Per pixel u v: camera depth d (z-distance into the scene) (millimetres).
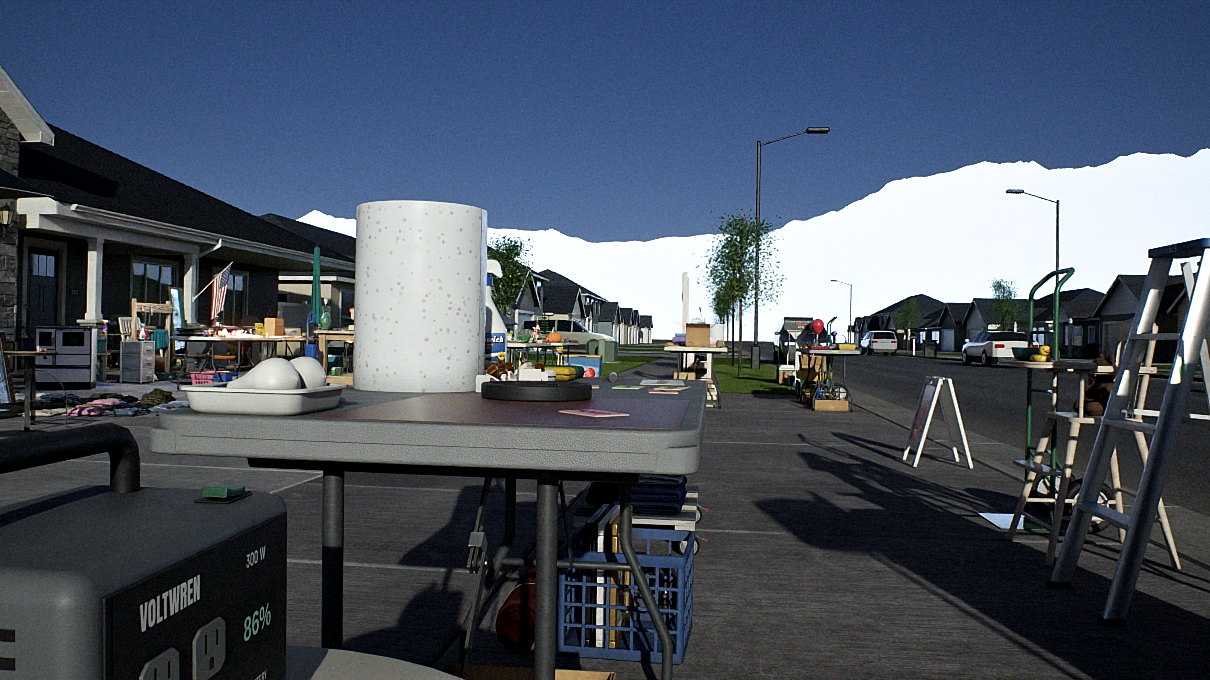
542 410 1142
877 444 7480
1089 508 2965
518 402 1272
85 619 370
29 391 7077
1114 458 3733
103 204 16730
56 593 367
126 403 9283
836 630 2618
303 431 963
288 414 997
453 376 1475
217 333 12327
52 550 409
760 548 3657
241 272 26209
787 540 3811
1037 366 3428
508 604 2410
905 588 3078
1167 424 2673
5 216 14630
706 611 2790
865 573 3277
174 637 436
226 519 507
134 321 13982
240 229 22637
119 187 19460
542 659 1043
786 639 2534
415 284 1449
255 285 27085
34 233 17953
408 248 1449
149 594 414
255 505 547
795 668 2306
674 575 2867
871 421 9669
